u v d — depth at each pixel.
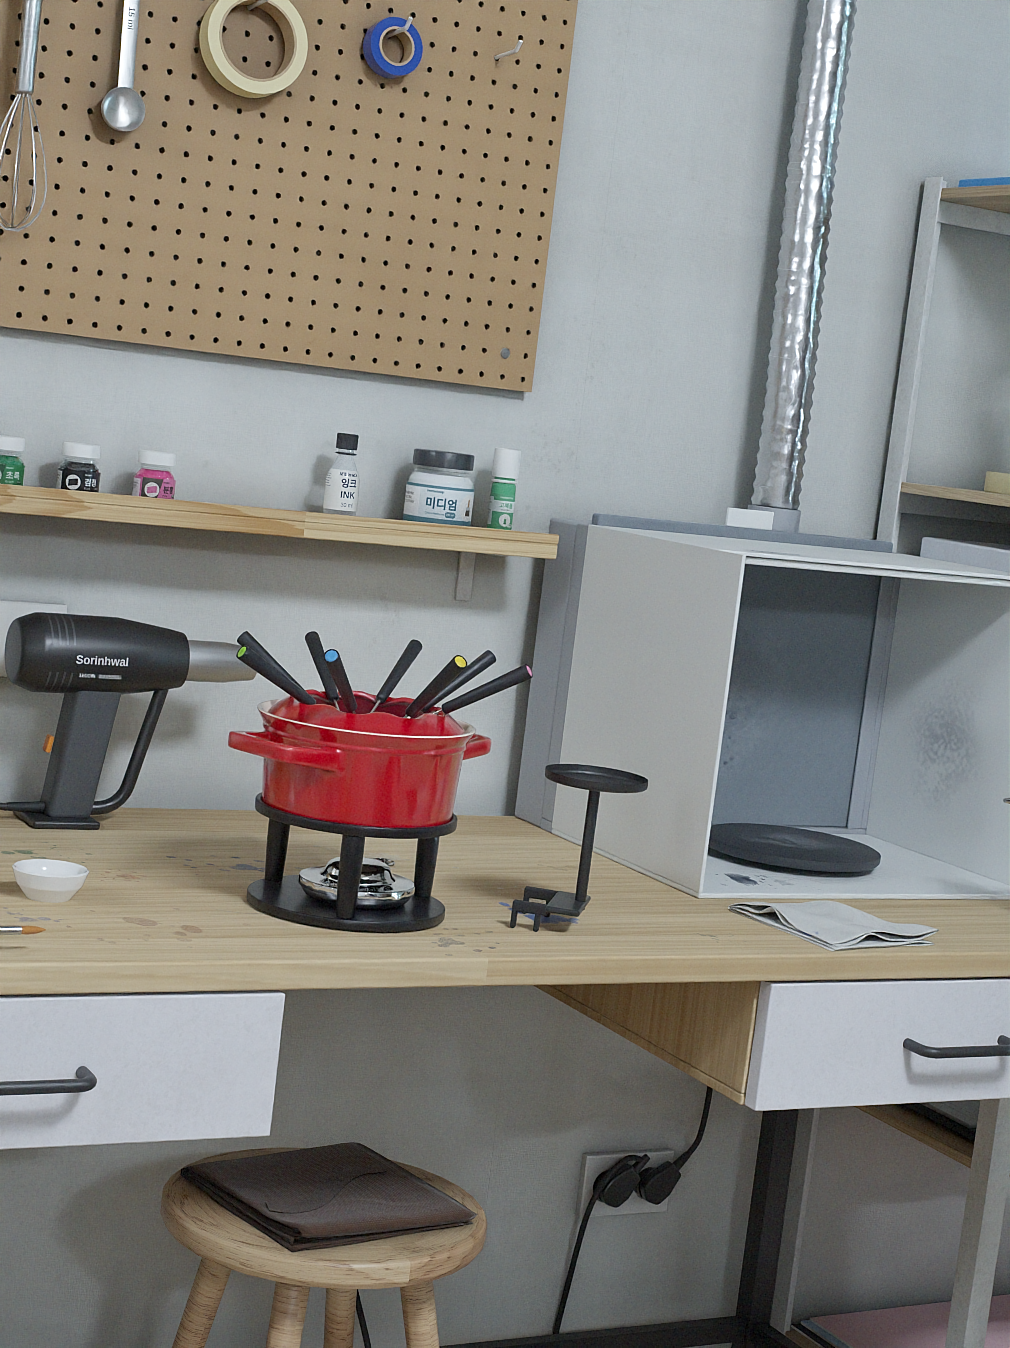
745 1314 2.698
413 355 2.365
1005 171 2.710
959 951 2.064
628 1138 2.667
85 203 2.180
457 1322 2.594
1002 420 2.765
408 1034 2.507
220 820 2.268
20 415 2.200
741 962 1.946
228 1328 2.457
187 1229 1.992
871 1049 2.030
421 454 2.334
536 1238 2.627
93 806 2.173
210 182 2.235
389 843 2.253
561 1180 2.631
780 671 2.527
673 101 2.485
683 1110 2.698
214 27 2.181
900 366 2.661
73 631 2.114
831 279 2.617
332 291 2.313
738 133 2.529
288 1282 1.947
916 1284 2.912
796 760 2.555
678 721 2.206
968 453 2.748
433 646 2.448
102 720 2.150
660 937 1.976
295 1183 2.099
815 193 2.496
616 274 2.484
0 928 1.658
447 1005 2.524
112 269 2.202
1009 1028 2.103
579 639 2.380
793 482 2.526
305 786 1.858
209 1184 2.070
